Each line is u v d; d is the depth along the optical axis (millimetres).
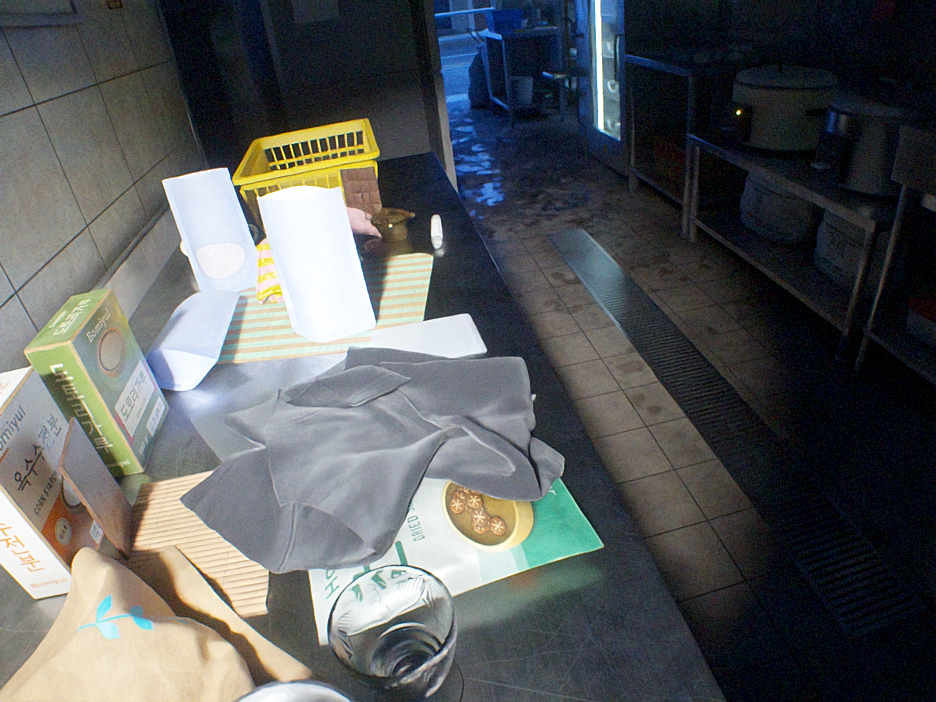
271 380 711
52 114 815
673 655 374
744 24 2888
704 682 355
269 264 894
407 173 1412
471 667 385
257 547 484
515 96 5351
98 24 1008
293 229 695
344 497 475
